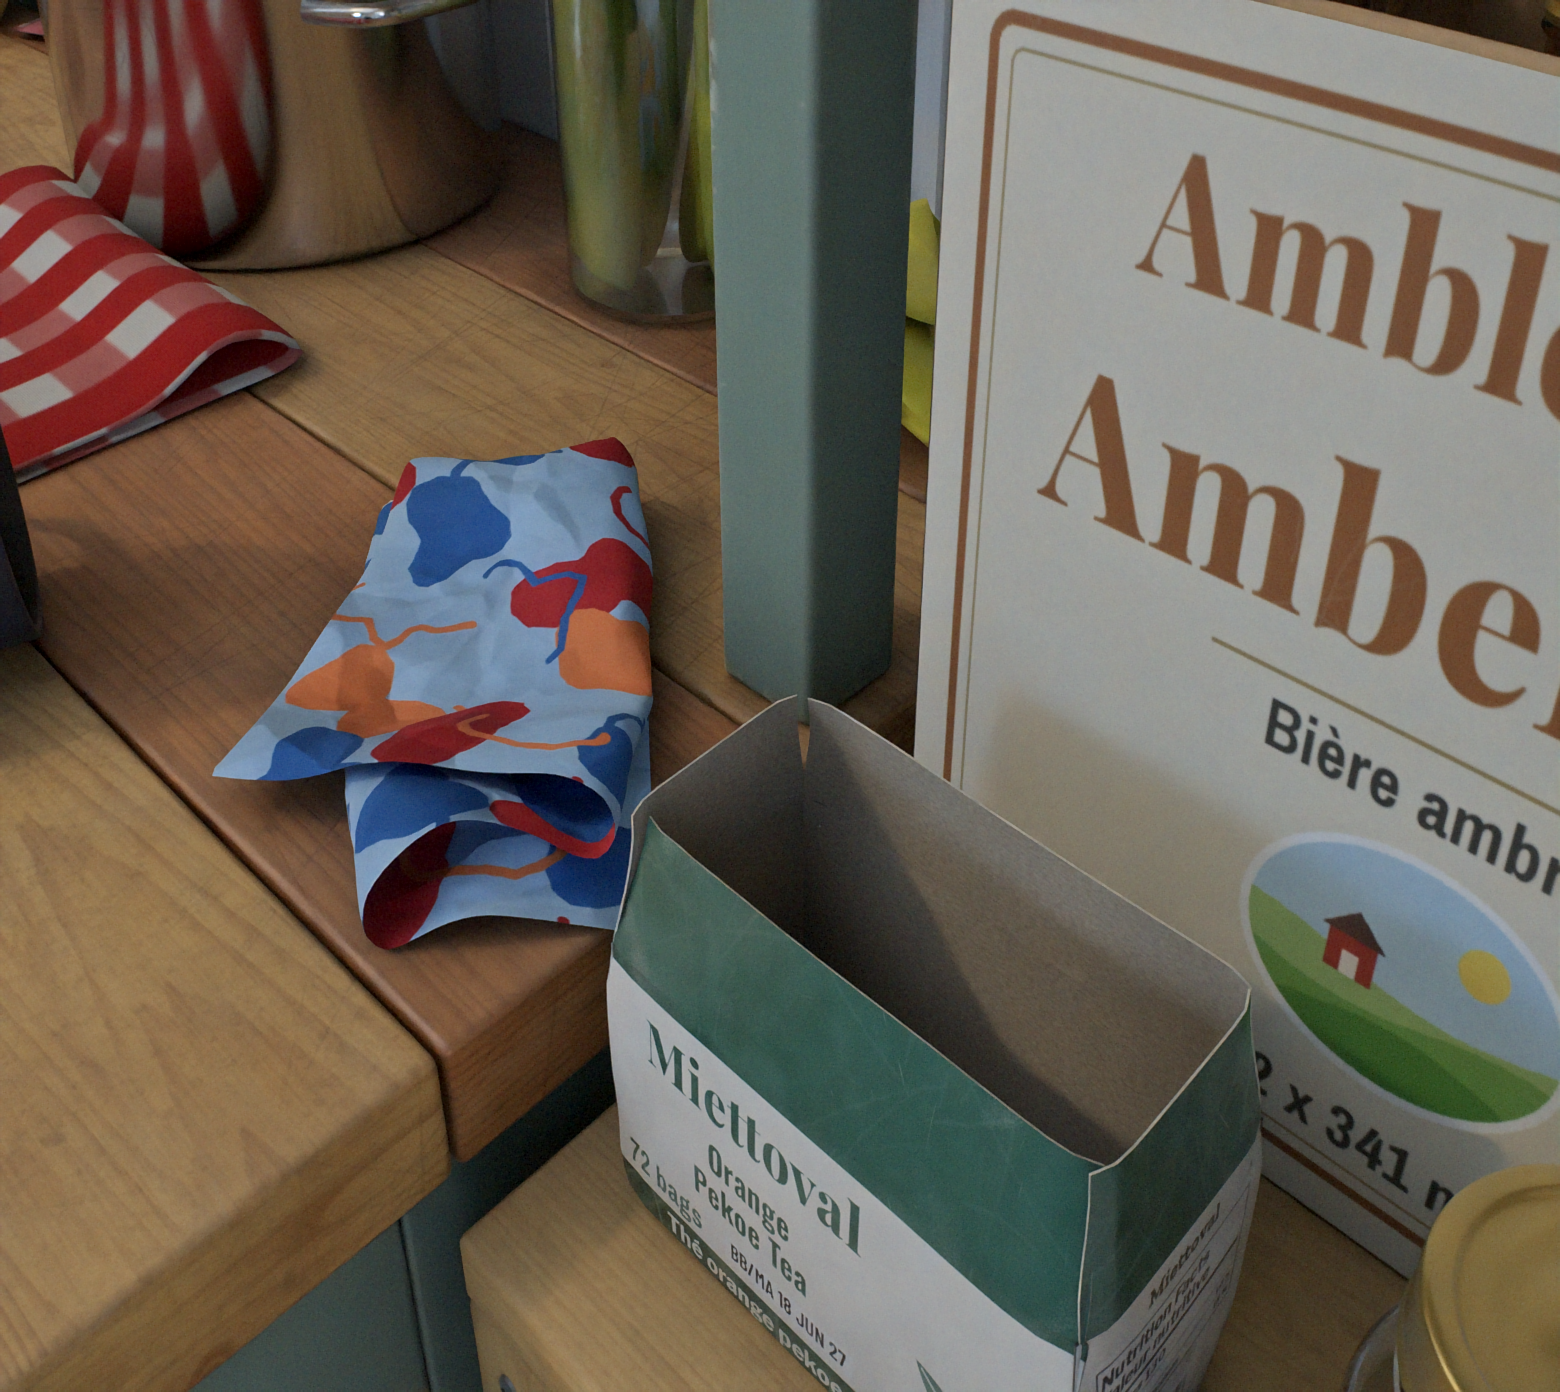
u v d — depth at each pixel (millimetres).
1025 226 333
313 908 395
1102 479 342
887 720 457
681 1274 363
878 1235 302
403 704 447
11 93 908
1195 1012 311
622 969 343
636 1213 376
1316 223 286
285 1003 371
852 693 460
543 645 461
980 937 355
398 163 704
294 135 674
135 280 640
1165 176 305
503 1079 378
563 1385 354
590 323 664
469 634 466
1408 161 270
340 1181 347
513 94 857
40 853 411
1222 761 346
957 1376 299
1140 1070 332
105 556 521
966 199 342
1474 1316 231
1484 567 286
